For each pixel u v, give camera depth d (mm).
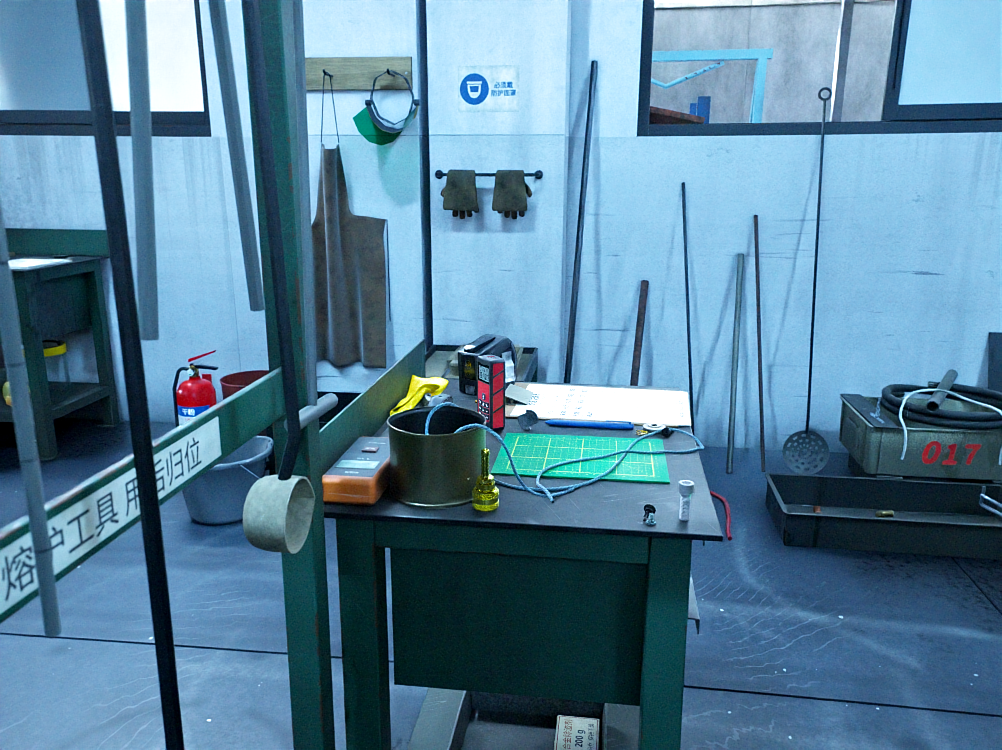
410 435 992
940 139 3252
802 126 3417
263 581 2473
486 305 3401
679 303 3540
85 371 4002
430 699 1608
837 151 3311
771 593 2410
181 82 3776
